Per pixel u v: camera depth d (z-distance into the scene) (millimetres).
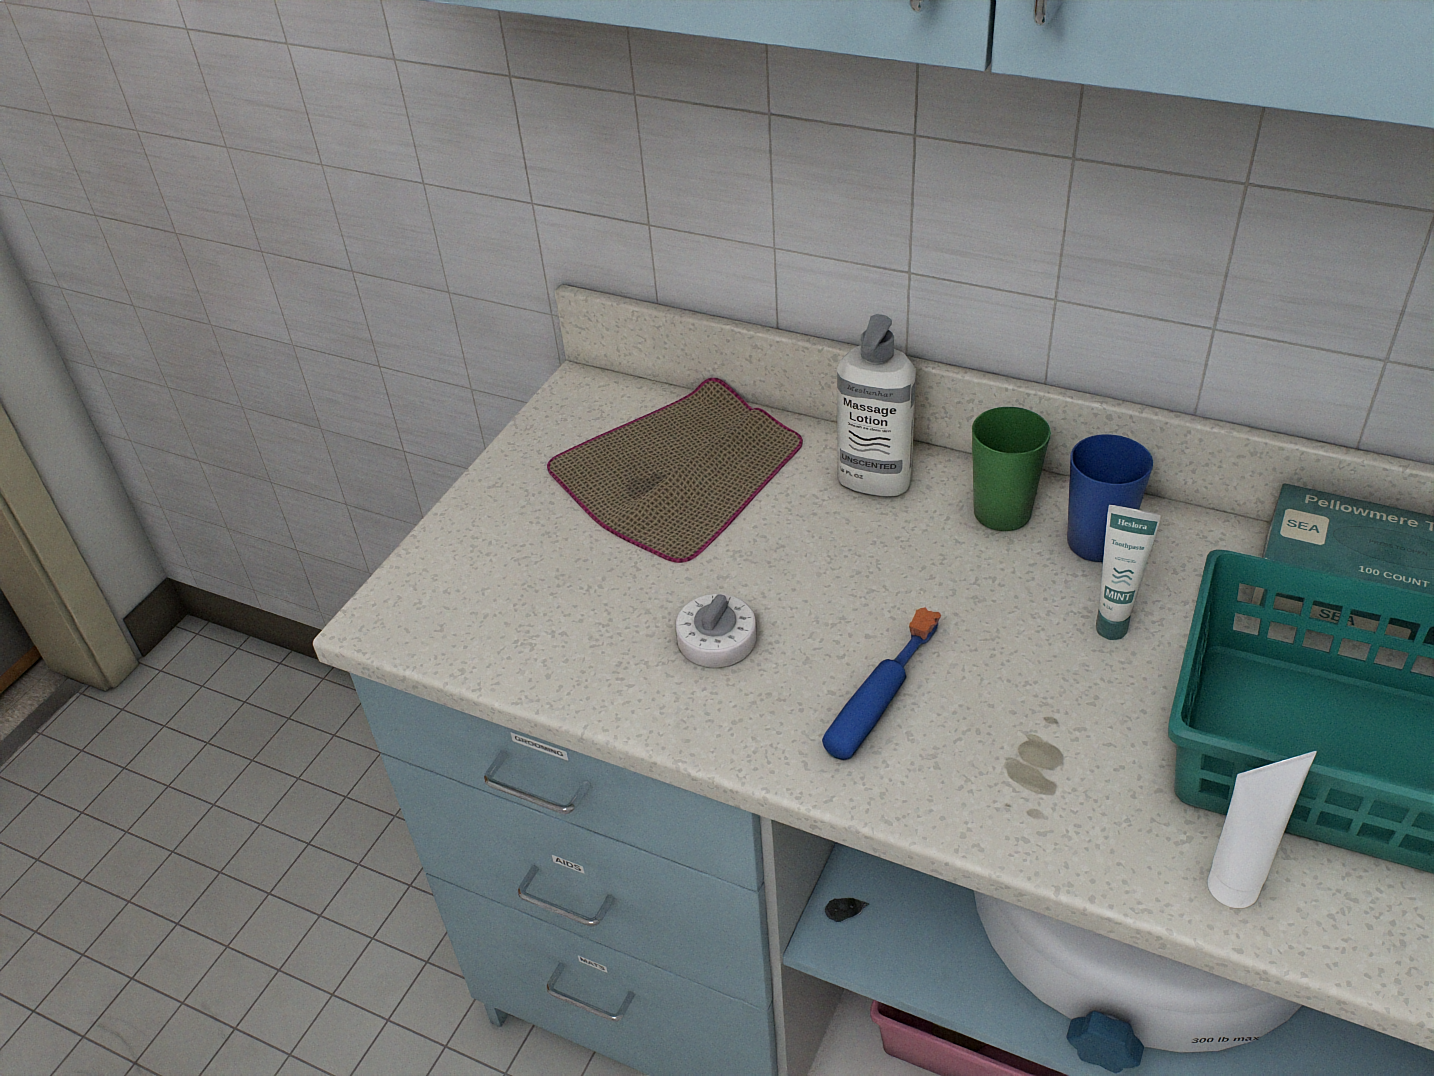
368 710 1416
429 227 1618
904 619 1283
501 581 1359
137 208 1838
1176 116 1144
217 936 2052
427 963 1994
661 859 1349
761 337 1478
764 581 1334
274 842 2173
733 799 1166
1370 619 1206
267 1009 1957
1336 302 1189
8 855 2189
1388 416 1238
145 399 2143
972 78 1201
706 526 1395
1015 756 1156
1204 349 1275
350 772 2269
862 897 1461
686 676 1248
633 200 1457
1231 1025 1232
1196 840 1083
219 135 1673
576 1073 1855
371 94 1521
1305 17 783
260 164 1675
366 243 1684
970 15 867
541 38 1373
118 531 2375
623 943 1514
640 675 1253
